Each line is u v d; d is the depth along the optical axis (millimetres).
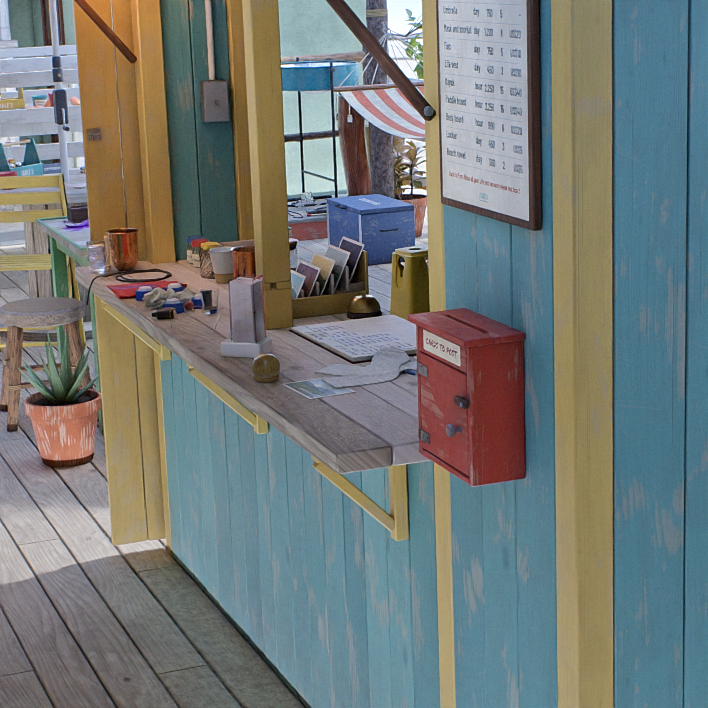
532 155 2705
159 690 4360
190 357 3977
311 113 12755
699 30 2653
